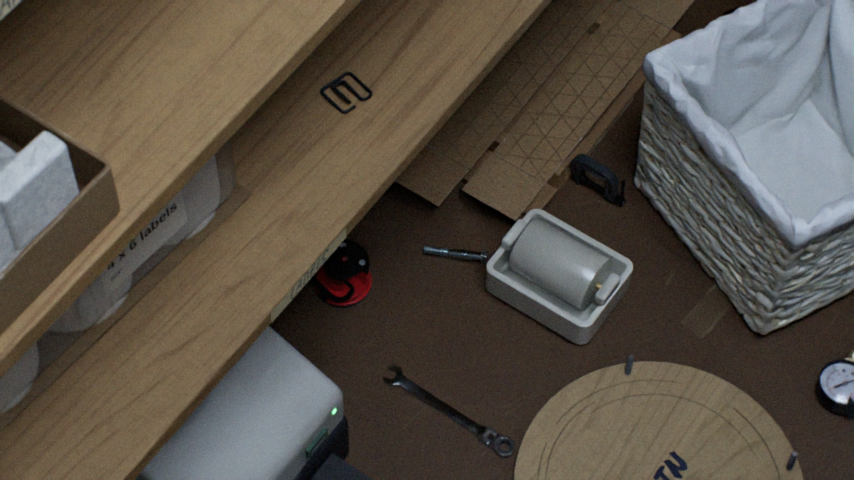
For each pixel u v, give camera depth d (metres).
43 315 1.069
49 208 1.064
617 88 1.975
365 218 1.913
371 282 1.860
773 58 1.877
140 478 1.562
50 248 1.056
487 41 1.534
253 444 1.598
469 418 1.773
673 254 1.893
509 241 1.830
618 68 1.991
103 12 1.203
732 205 1.752
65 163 1.052
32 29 1.194
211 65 1.179
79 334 1.359
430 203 1.925
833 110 1.932
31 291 1.062
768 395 1.799
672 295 1.864
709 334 1.838
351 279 1.852
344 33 1.536
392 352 1.820
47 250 1.054
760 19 1.816
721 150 1.712
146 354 1.353
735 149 1.703
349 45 1.529
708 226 1.818
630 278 1.843
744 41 1.830
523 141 1.931
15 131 1.121
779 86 1.927
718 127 1.731
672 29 2.070
